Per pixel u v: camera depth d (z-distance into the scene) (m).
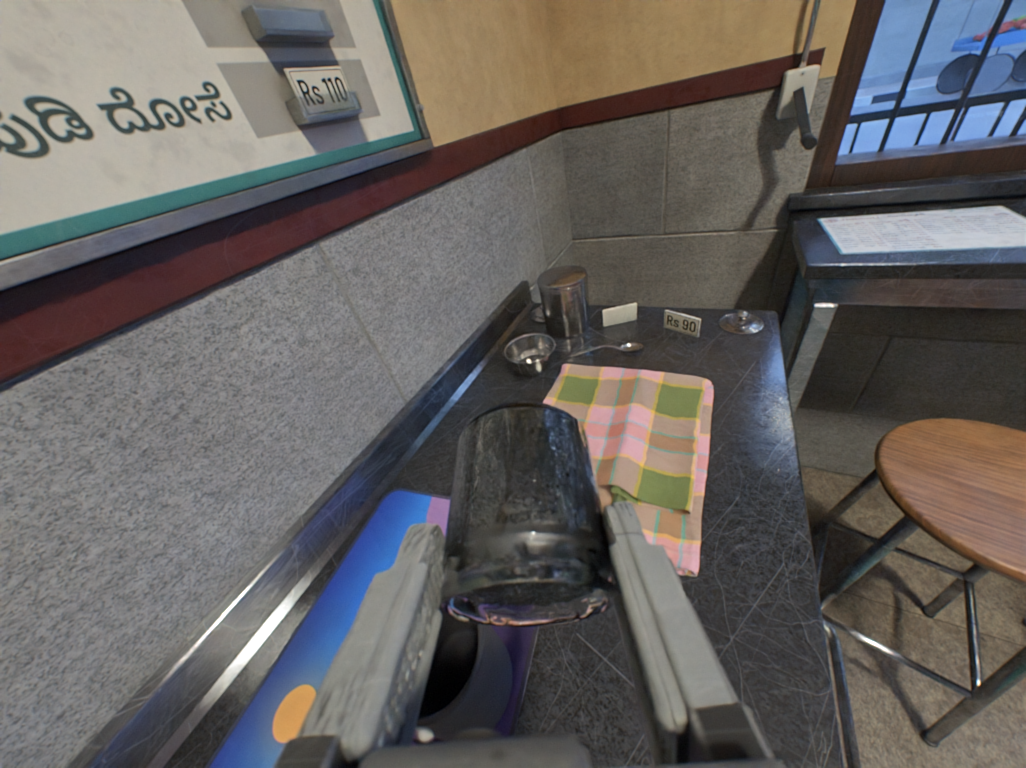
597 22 0.808
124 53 0.253
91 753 0.279
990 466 0.583
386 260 0.498
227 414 0.349
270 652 0.368
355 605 0.386
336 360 0.448
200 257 0.312
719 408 0.506
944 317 0.883
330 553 0.442
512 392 0.625
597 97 0.896
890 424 1.109
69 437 0.261
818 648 0.289
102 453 0.277
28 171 0.224
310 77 0.352
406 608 0.104
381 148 0.454
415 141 0.503
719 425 0.483
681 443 0.459
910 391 1.024
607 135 0.935
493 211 0.723
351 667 0.089
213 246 0.319
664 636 0.086
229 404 0.350
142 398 0.293
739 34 0.731
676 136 0.876
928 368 0.968
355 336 0.468
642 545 0.113
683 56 0.785
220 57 0.301
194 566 0.340
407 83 0.473
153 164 0.273
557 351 0.698
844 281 0.661
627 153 0.942
